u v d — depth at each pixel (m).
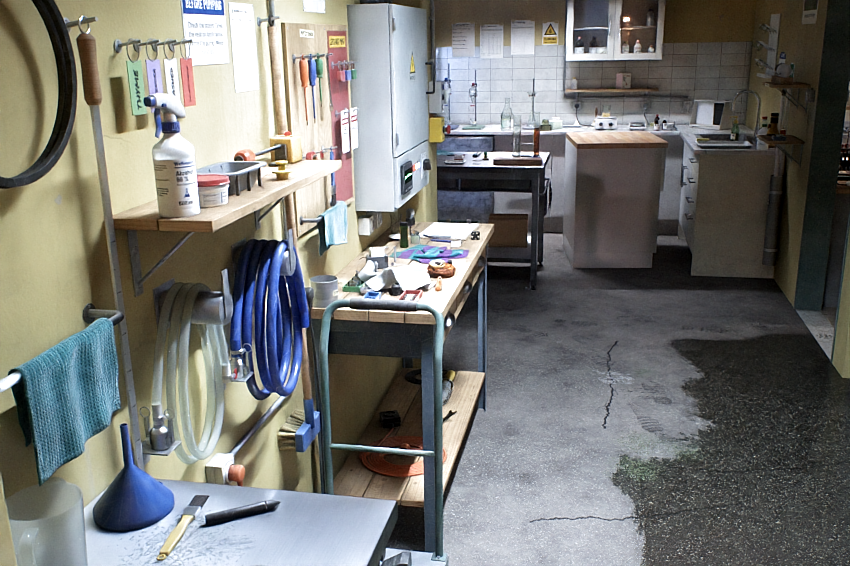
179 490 1.590
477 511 3.100
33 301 1.381
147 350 1.741
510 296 5.673
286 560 1.368
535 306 5.452
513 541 2.911
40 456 1.285
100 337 1.428
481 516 3.067
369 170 3.132
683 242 7.054
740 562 2.771
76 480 1.517
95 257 1.547
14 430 1.348
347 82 2.971
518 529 2.982
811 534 2.917
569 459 3.468
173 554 1.390
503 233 6.050
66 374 1.328
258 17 2.220
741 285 5.817
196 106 1.908
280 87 2.261
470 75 7.758
